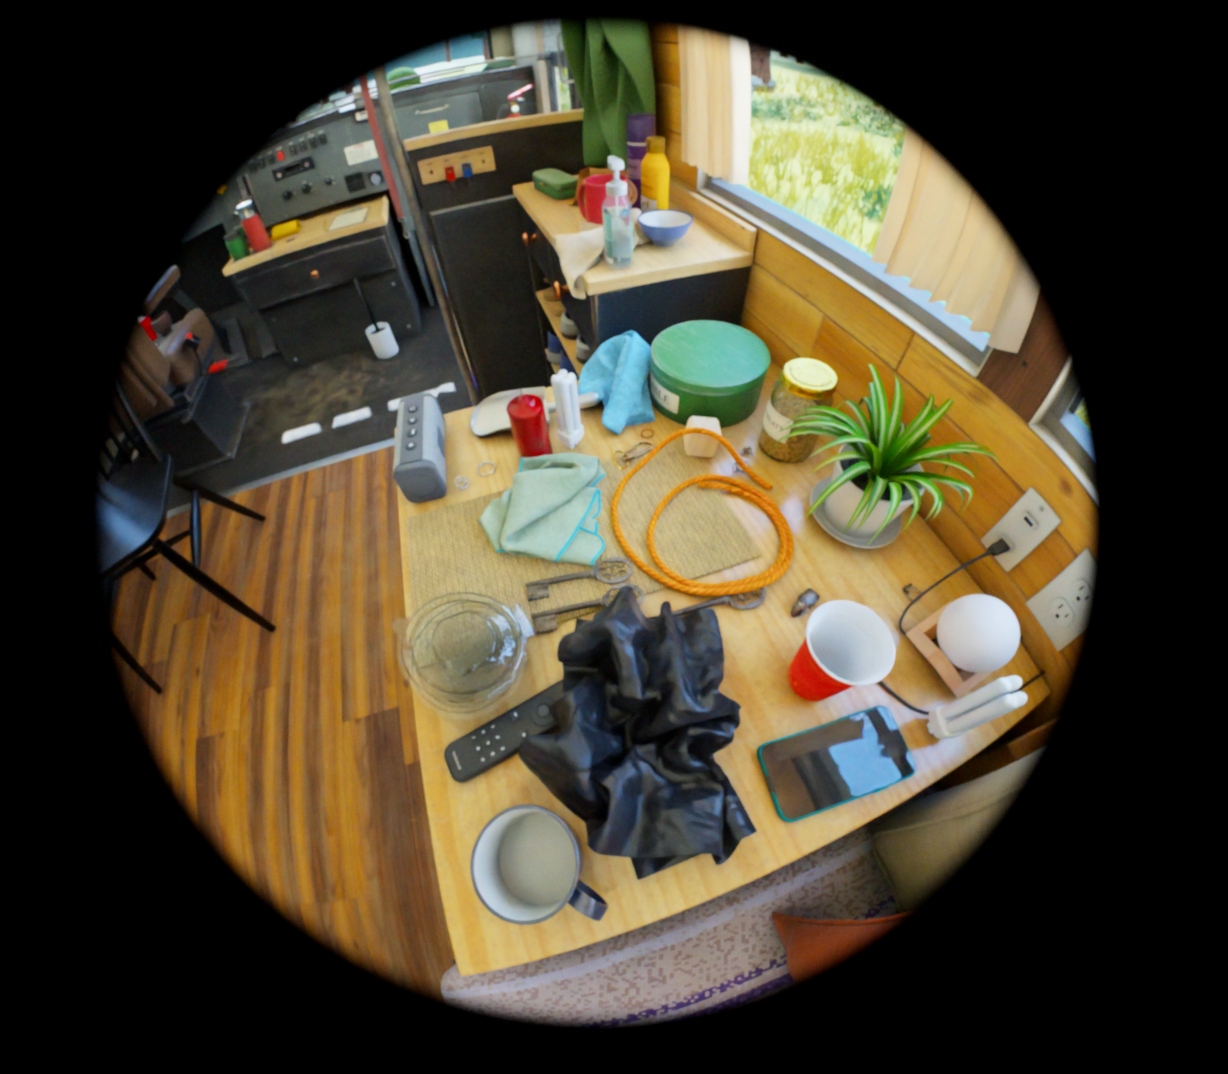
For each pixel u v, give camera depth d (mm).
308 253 1631
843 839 481
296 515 1438
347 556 1323
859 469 451
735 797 376
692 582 522
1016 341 361
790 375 558
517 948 330
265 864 820
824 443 662
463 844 383
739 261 745
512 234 1212
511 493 613
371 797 919
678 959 414
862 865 453
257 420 1787
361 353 2034
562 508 597
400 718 1026
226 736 1001
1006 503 443
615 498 605
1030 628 440
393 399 1786
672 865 364
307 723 1023
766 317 777
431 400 674
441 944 744
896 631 479
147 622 1209
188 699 1059
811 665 383
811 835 369
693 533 573
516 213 1171
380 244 1710
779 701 445
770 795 393
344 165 1639
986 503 469
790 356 748
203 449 1587
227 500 1277
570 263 729
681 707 374
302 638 1163
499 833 363
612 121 886
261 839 854
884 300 537
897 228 444
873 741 403
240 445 1694
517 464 673
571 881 360
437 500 639
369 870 828
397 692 1066
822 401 705
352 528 1388
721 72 571
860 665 403
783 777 392
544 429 624
